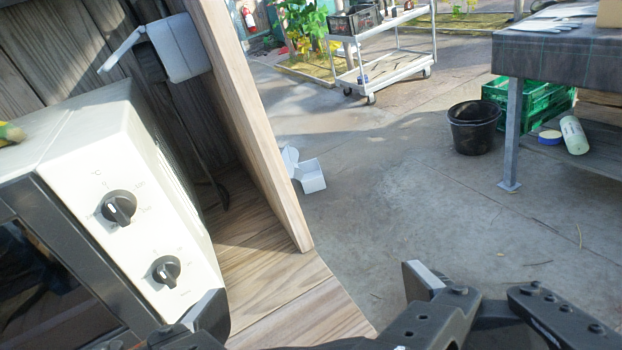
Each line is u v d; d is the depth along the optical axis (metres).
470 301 0.100
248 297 0.443
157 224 0.355
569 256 1.317
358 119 2.845
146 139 0.406
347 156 2.397
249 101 0.356
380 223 1.749
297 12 4.358
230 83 0.356
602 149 1.399
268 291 0.442
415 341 0.074
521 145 1.571
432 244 1.544
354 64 3.964
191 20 0.396
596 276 1.228
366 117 2.838
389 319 1.304
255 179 0.607
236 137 0.571
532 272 1.304
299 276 0.448
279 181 0.412
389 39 4.667
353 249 1.652
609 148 1.393
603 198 1.497
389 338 0.077
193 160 0.767
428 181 1.920
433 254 1.497
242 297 0.446
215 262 0.465
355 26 2.676
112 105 0.418
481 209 1.637
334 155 2.460
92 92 0.551
